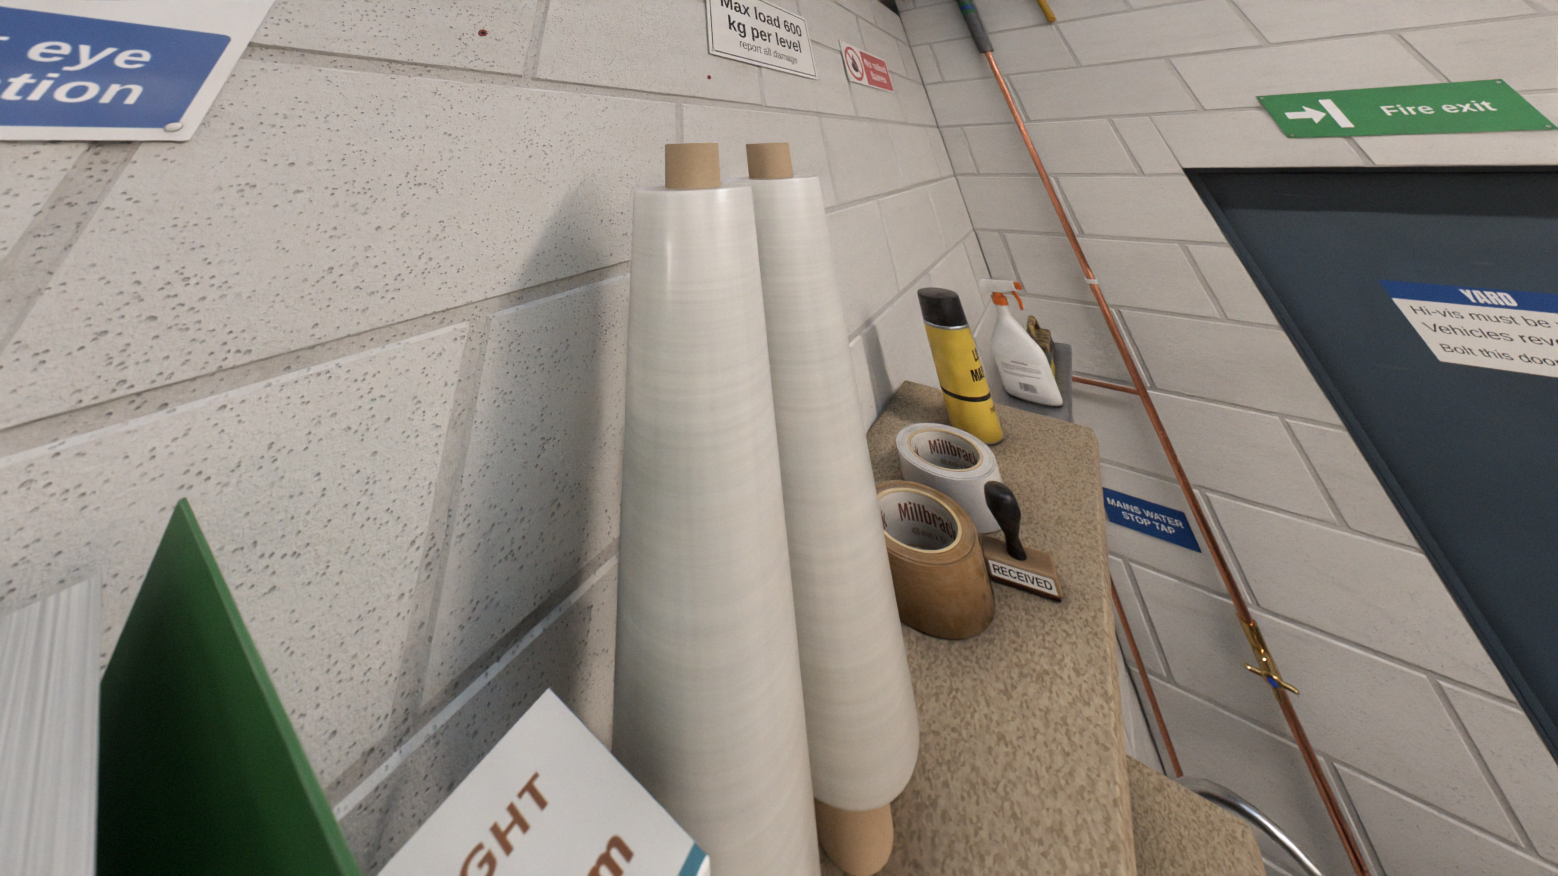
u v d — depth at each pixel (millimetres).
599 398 354
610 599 307
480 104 374
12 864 88
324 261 264
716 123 619
